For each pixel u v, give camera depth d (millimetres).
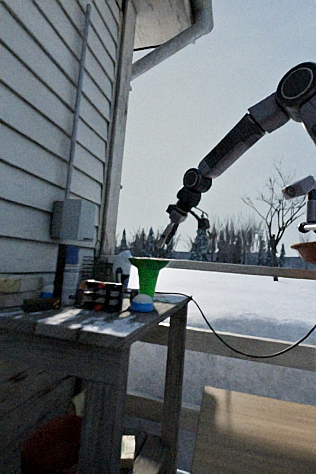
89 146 1075
